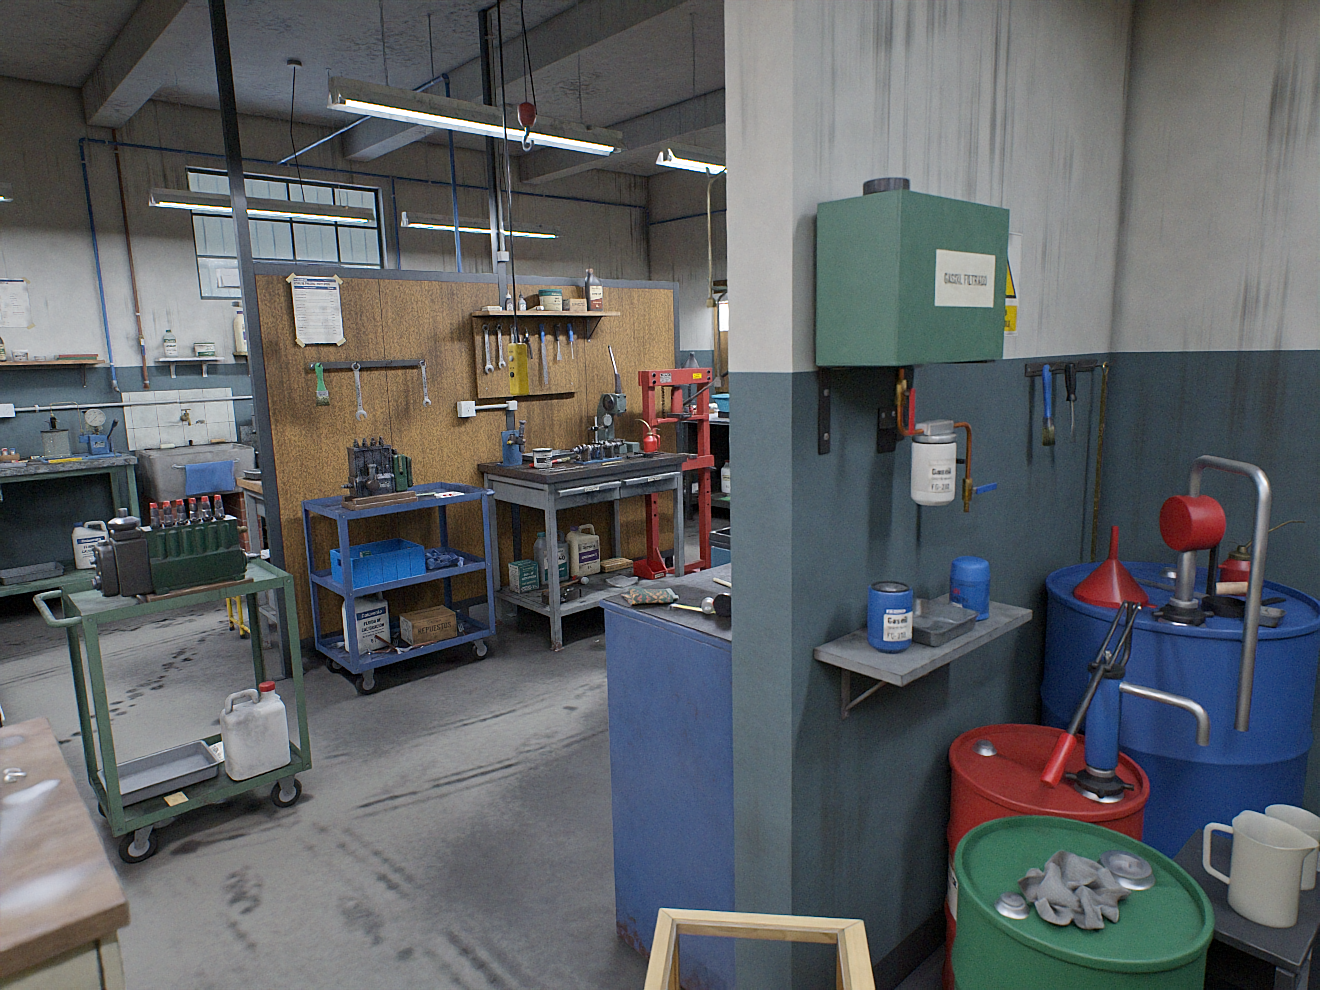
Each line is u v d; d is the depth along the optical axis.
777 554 1.531
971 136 1.760
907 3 1.559
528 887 2.369
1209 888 1.603
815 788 1.637
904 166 1.610
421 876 2.432
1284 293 2.076
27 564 5.430
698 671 1.796
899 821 1.871
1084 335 2.256
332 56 4.871
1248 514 2.193
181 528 2.532
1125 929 1.338
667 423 5.403
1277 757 1.809
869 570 1.681
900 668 1.474
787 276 1.430
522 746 3.208
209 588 2.565
